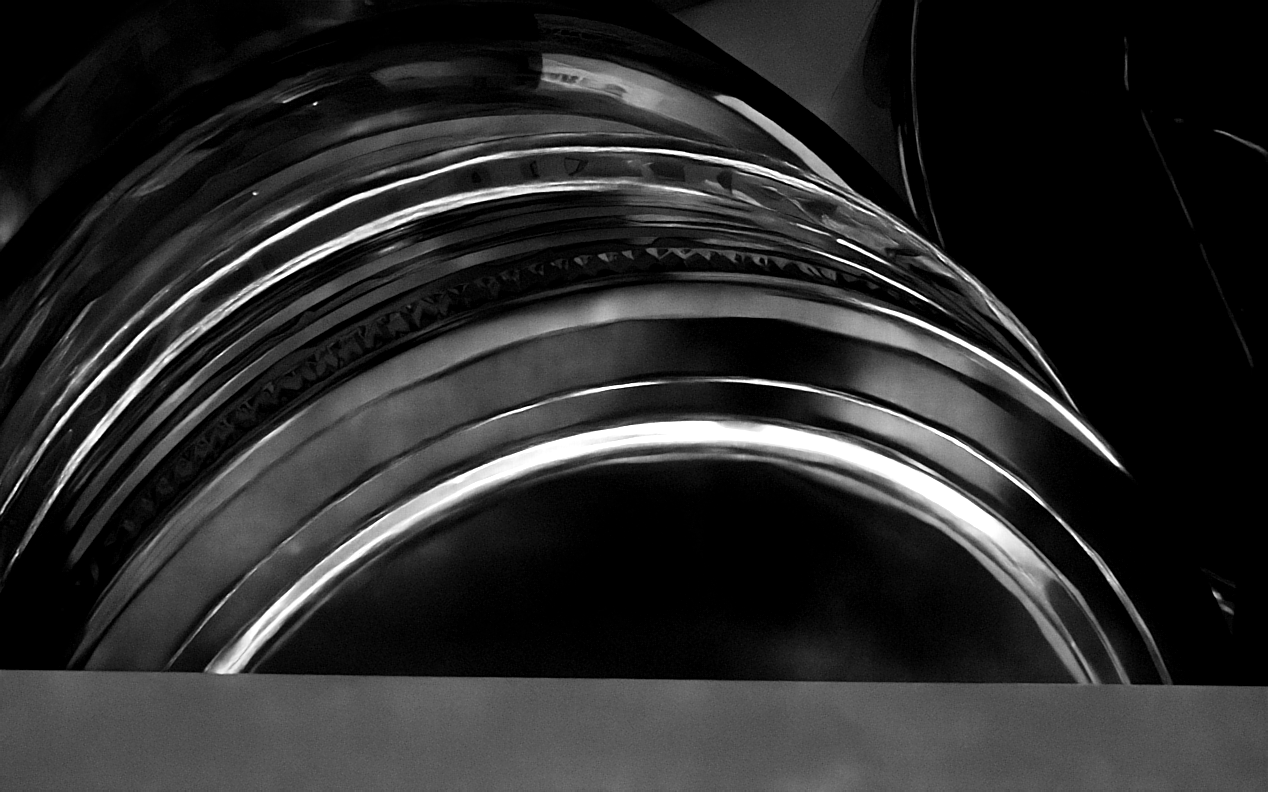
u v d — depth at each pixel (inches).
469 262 5.42
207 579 5.04
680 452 5.30
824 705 3.40
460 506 5.21
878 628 5.51
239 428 5.12
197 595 5.05
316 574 5.14
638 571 5.34
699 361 5.19
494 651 5.31
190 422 5.34
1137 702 3.46
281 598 5.12
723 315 5.18
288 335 5.37
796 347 5.23
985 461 5.41
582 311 5.11
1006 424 5.39
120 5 18.18
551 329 5.09
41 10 17.71
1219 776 3.11
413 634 5.25
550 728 3.25
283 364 5.25
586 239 5.47
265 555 5.06
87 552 5.25
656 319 5.14
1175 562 5.58
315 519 5.08
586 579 5.32
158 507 5.11
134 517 5.19
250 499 5.03
